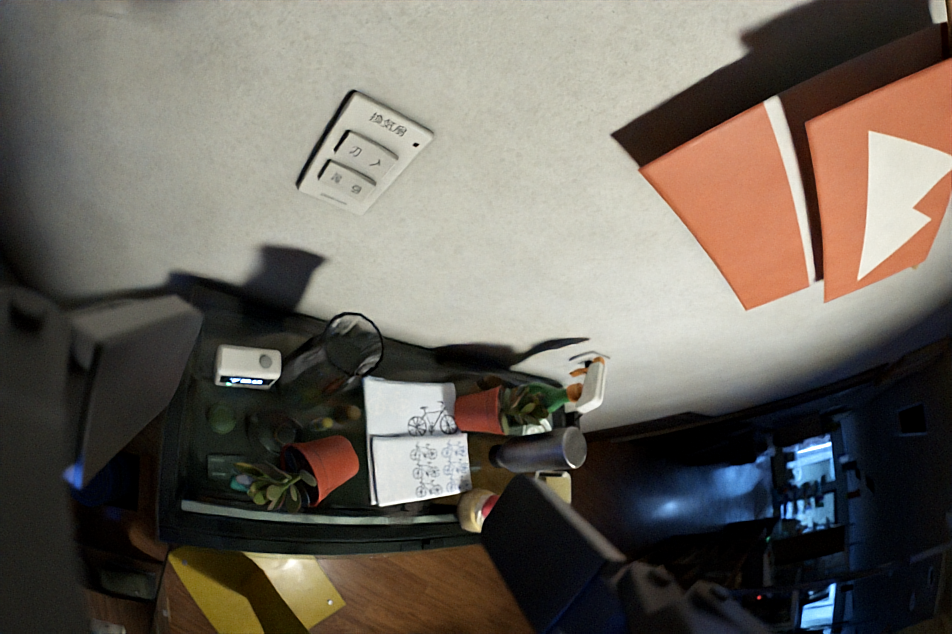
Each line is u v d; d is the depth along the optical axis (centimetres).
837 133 15.0
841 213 22.0
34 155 15.8
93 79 13.5
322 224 35.5
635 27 17.4
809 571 368.9
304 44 17.9
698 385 107.5
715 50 17.7
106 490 46.4
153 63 15.2
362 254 41.0
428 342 66.6
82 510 61.3
